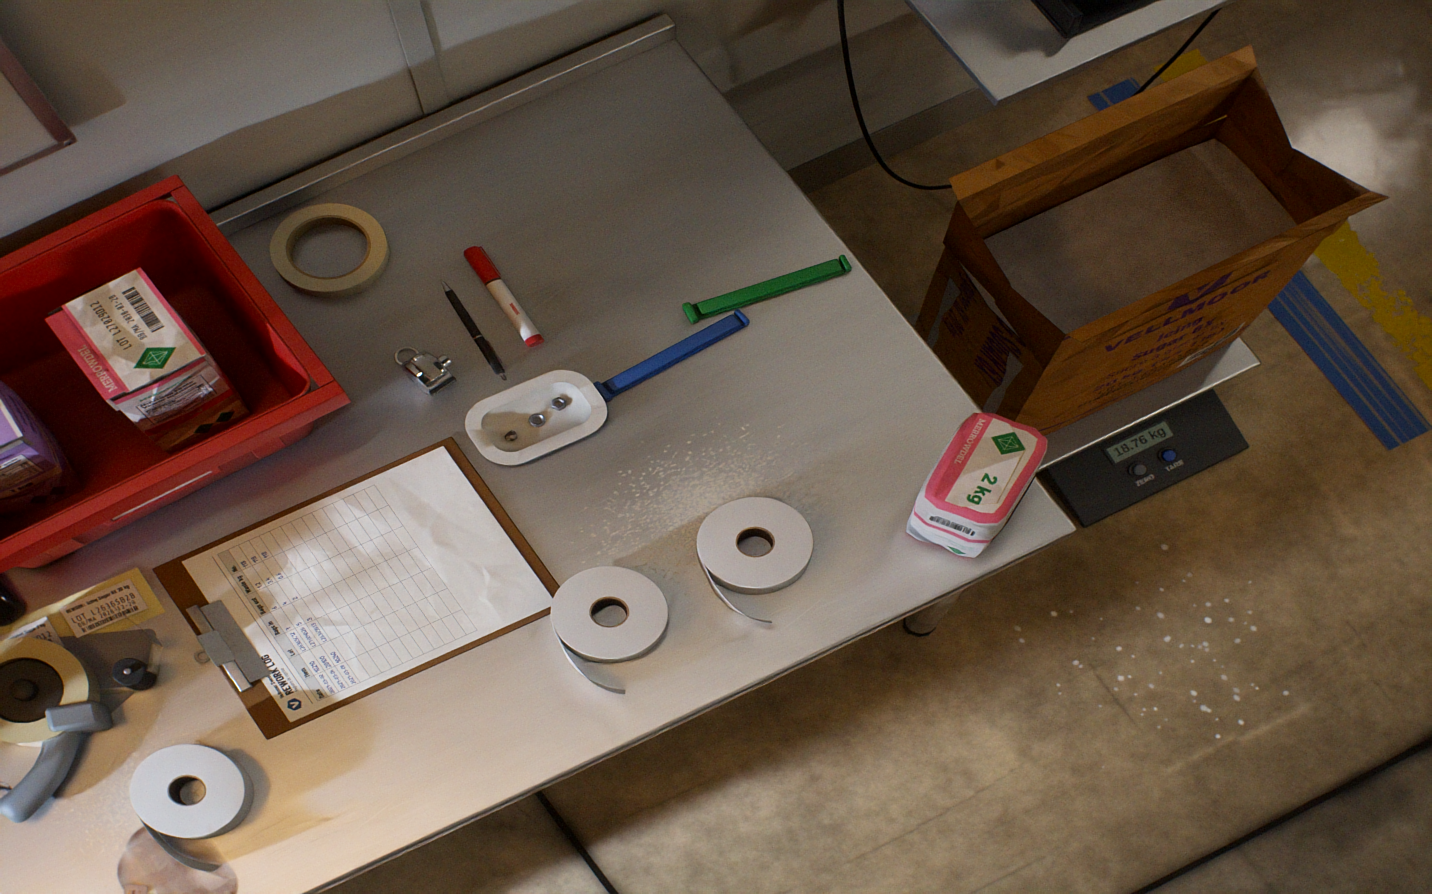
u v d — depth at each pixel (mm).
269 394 2415
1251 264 2695
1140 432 3280
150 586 2363
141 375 2161
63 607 2354
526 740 2324
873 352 2435
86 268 2297
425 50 2307
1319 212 2761
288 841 2294
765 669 2345
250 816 2301
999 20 2453
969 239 2663
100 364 2167
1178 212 2844
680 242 2467
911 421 2415
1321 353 3375
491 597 2358
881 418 2416
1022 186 2676
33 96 1962
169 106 2158
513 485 2394
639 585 2317
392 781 2312
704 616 2359
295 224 2443
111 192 2280
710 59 2717
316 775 2313
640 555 2376
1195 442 3298
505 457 2382
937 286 2904
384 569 2365
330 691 2330
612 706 2334
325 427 2410
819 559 2376
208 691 2335
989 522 2176
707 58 2710
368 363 2429
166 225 2298
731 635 2354
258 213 2446
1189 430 3295
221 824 2250
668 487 2395
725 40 2680
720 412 2417
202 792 2307
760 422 2414
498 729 2327
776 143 3142
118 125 2144
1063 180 2741
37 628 2347
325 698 2329
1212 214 2843
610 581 2316
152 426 2280
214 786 2260
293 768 2314
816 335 2440
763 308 2447
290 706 2326
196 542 2376
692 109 2508
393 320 2441
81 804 2302
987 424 2193
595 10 2419
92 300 2181
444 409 2416
